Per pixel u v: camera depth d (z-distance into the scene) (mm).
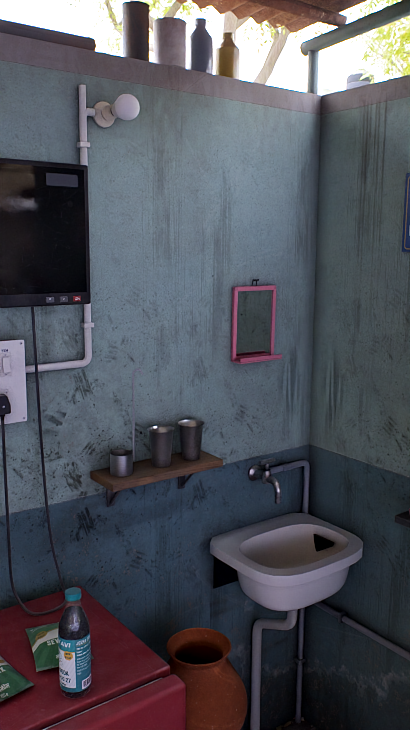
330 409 2242
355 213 2077
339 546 2157
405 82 1888
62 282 1626
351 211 2088
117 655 1475
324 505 2308
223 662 1776
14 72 1564
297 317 2219
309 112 2123
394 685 2134
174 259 1900
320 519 2271
